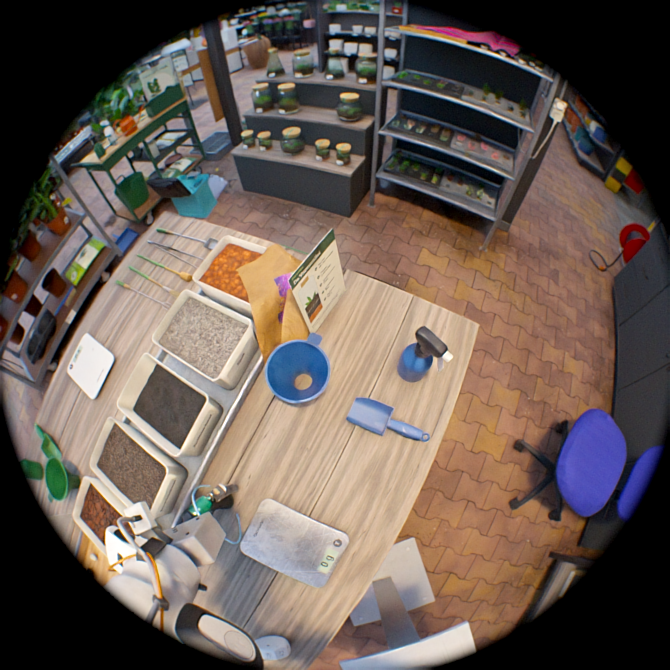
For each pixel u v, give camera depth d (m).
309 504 0.577
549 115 1.093
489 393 1.580
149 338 0.740
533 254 1.995
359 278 0.798
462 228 2.081
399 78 1.225
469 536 1.256
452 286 1.867
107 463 0.512
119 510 0.453
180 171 2.176
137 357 0.718
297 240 2.037
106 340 0.742
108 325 0.762
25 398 1.548
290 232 2.071
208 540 0.307
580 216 2.246
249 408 0.664
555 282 1.890
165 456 0.569
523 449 1.433
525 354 1.667
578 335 1.709
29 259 1.294
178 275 0.823
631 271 1.513
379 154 2.074
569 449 0.941
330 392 0.678
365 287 0.786
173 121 3.241
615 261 1.892
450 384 0.678
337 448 0.627
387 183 2.290
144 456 0.525
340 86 1.534
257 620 0.446
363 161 1.816
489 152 1.469
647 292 1.268
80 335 0.751
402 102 1.640
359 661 0.409
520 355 1.665
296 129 1.691
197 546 0.281
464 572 1.165
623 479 0.991
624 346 1.462
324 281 0.656
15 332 1.295
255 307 0.635
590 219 2.244
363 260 1.954
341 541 0.522
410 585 1.150
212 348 0.629
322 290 0.666
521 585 1.068
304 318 0.650
